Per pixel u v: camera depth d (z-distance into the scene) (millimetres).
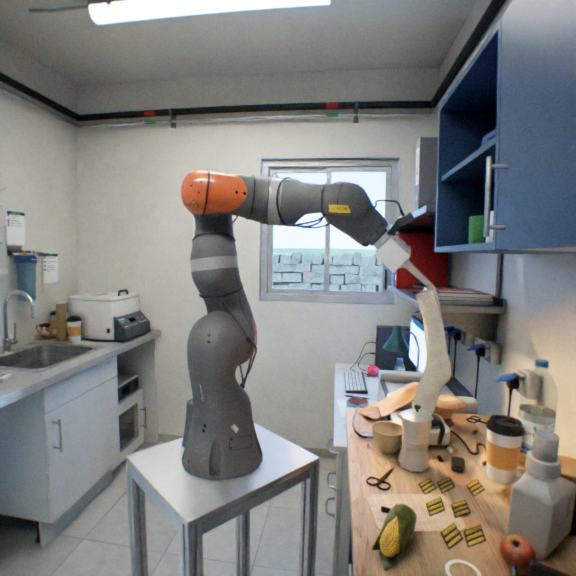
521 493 710
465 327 1519
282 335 2717
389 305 2599
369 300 2655
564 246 569
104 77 2662
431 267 2136
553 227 599
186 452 1071
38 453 1739
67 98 2699
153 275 2820
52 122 2566
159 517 2059
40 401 1716
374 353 2530
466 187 1321
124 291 2579
